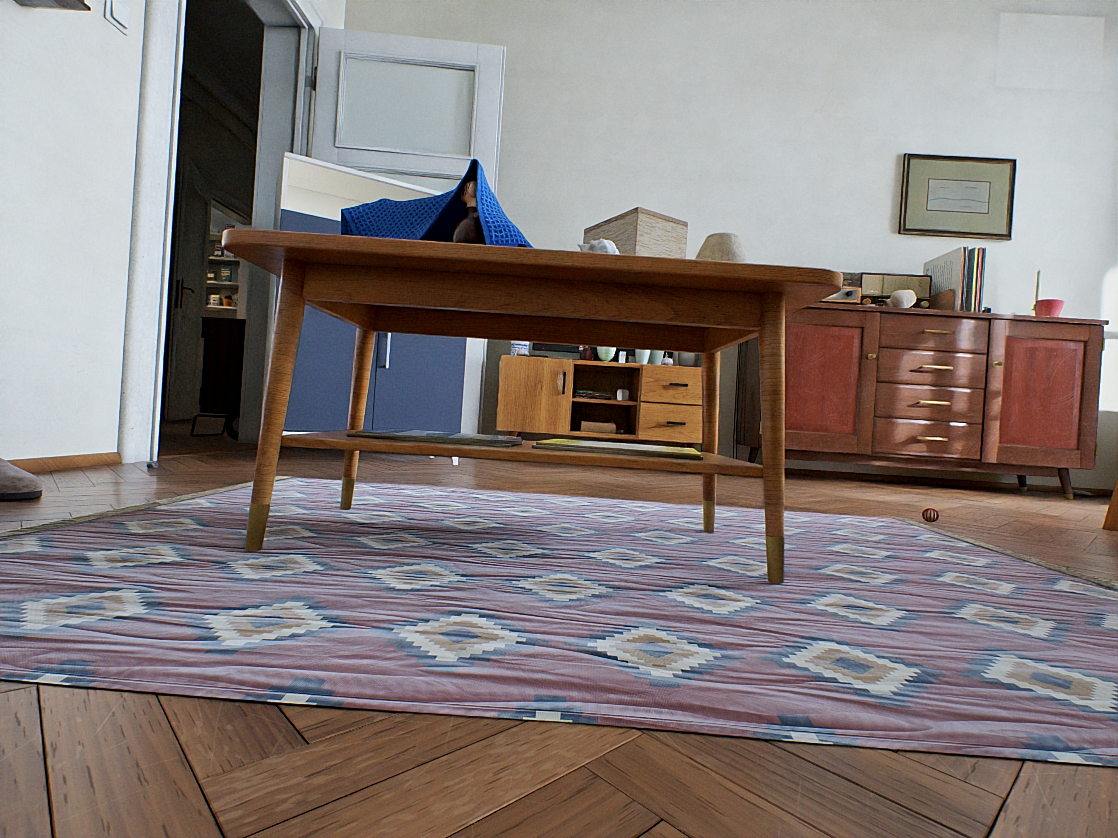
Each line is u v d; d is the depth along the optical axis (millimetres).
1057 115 3190
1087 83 3186
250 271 2891
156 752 388
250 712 445
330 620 624
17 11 1443
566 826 342
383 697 473
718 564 992
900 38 3209
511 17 3259
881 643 663
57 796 340
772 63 3226
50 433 1610
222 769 375
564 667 546
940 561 1136
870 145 3214
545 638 613
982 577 1024
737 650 616
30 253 1518
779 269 830
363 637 585
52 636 540
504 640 601
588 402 2898
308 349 2197
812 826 374
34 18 1488
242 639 561
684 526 1338
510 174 3260
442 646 576
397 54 2888
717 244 1072
